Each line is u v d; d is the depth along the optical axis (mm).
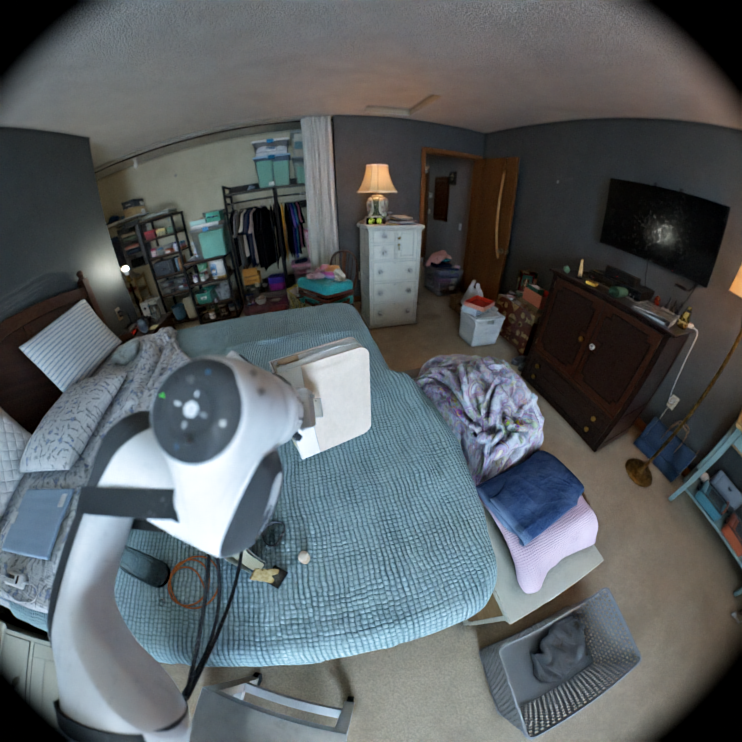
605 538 993
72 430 709
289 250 3485
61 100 437
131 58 471
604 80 648
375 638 430
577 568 597
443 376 1162
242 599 484
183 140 1900
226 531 165
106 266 1578
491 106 1619
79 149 949
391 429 945
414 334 2856
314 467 819
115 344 1455
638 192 1105
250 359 1342
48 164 718
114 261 1683
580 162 1540
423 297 3778
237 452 151
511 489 738
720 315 812
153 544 559
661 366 1069
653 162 925
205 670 611
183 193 2664
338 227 3004
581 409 1583
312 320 1683
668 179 877
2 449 494
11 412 658
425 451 853
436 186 4024
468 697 555
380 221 2367
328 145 2328
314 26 664
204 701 329
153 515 148
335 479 785
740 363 702
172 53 583
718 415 877
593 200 1585
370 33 753
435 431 920
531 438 857
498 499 729
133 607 399
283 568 558
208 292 3098
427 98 1779
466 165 3123
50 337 913
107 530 144
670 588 620
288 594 505
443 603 483
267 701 552
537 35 523
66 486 619
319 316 1744
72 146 868
